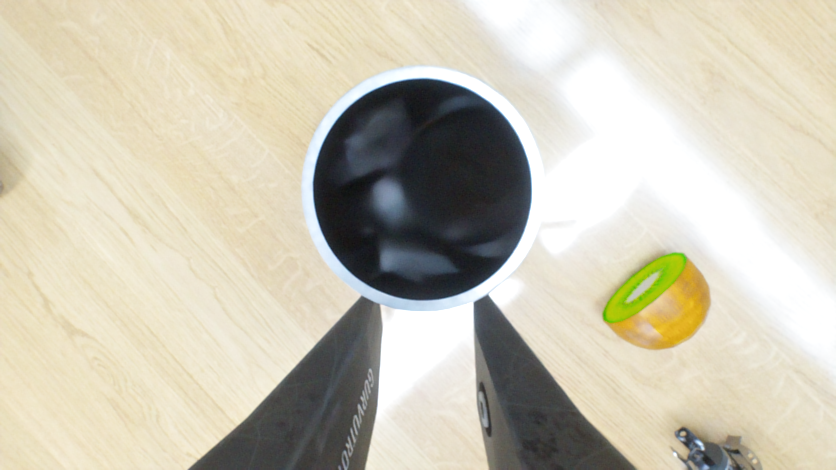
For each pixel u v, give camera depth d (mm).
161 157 370
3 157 389
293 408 75
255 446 69
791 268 314
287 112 352
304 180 94
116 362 394
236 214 366
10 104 383
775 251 314
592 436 67
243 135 358
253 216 364
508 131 114
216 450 69
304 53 346
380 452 368
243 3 348
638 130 319
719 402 329
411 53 335
